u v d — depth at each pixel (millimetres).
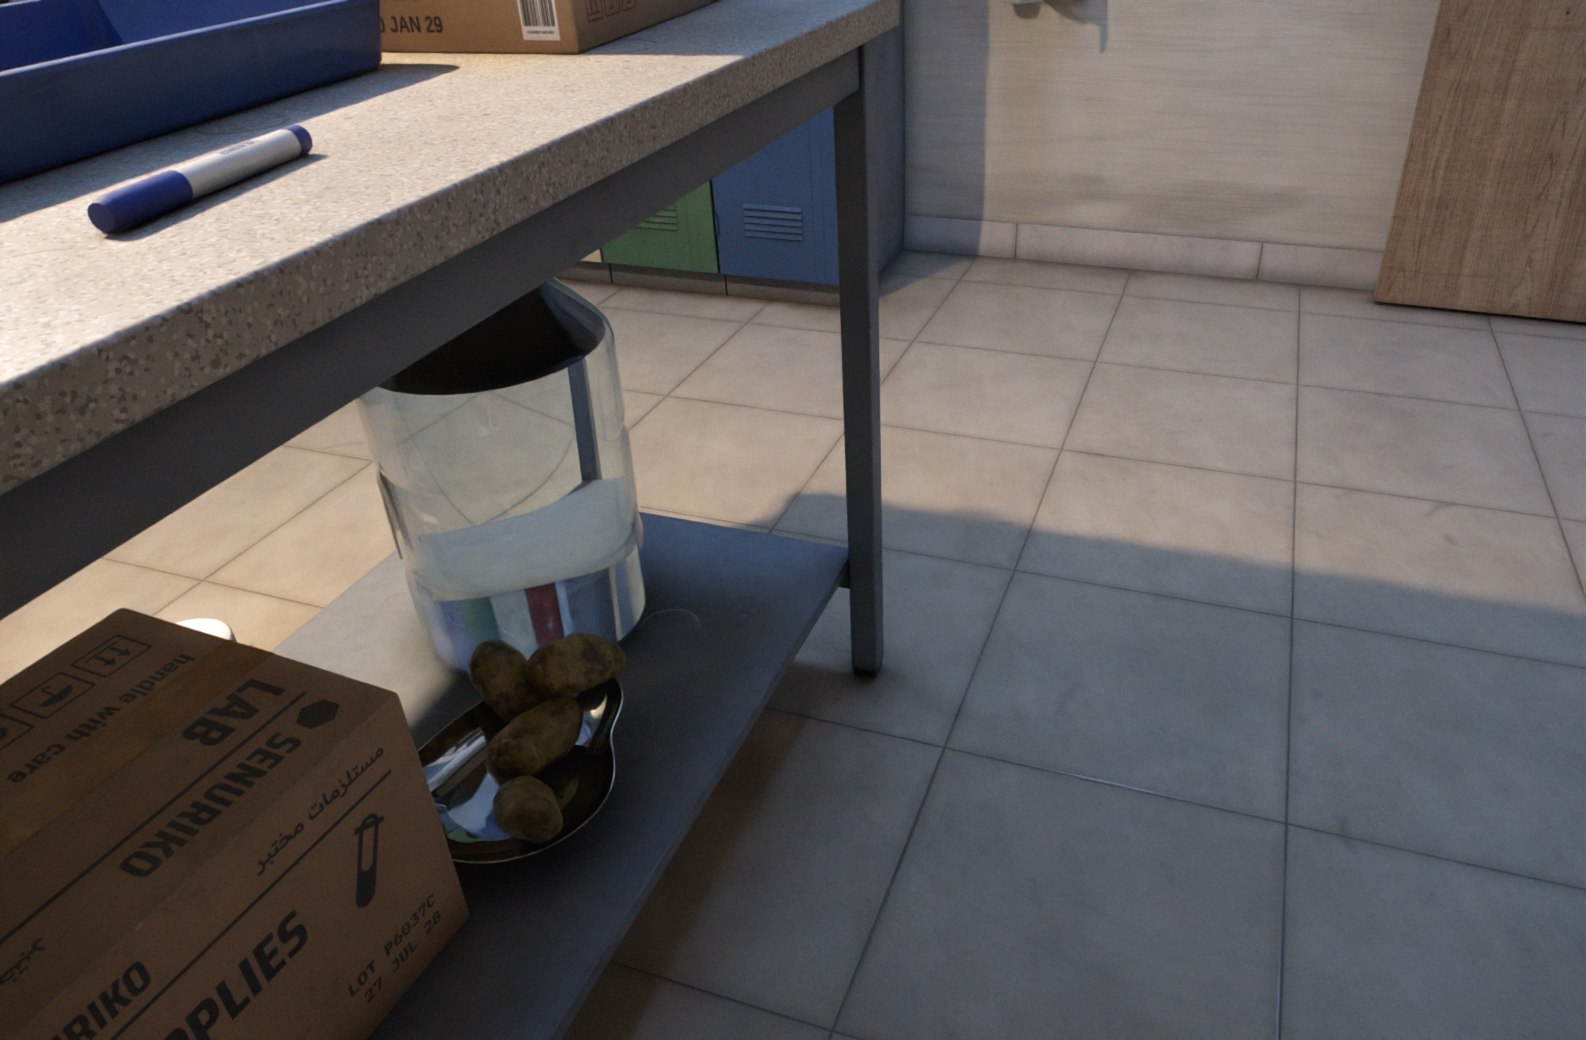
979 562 1697
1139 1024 1039
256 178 537
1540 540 1698
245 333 418
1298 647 1500
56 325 377
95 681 836
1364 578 1629
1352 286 2617
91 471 395
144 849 693
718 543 1433
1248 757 1328
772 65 824
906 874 1198
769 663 1224
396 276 489
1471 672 1444
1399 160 2454
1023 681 1460
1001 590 1634
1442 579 1620
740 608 1312
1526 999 1044
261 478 1997
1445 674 1442
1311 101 2456
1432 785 1279
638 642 1263
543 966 904
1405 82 2374
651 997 1081
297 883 756
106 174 556
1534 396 2112
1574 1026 1019
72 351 358
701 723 1145
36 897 663
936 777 1318
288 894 750
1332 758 1322
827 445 2033
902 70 2708
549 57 806
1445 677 1438
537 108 654
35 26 808
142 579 1732
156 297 398
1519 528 1728
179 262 431
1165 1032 1031
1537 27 2154
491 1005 875
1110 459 1955
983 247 2882
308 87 725
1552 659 1460
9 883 672
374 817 816
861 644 1449
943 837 1240
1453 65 2237
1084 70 2586
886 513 1826
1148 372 2256
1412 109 2395
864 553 1370
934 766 1334
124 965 641
